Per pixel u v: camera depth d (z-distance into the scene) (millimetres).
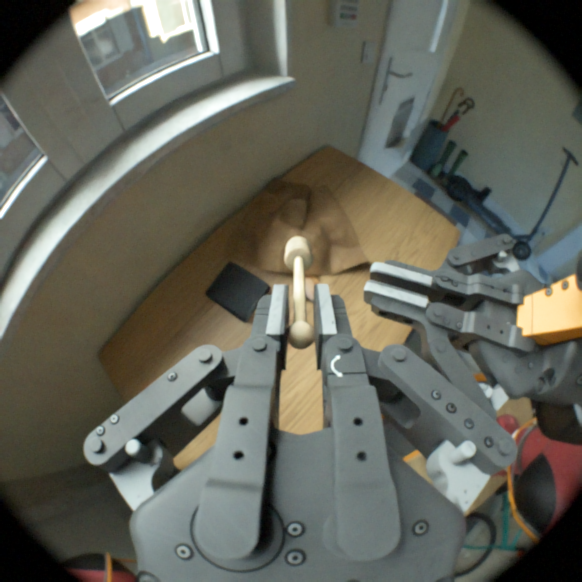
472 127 1227
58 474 438
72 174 245
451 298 125
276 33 264
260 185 582
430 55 644
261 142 466
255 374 68
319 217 514
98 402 545
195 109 307
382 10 283
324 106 517
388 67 540
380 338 447
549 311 63
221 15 202
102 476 665
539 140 778
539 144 801
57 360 335
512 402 437
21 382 247
